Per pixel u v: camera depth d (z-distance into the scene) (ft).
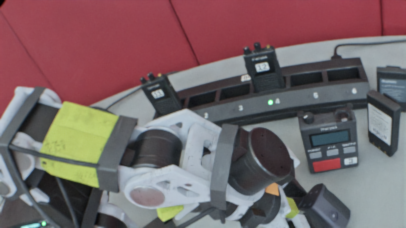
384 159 1.849
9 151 0.660
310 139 1.620
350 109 1.575
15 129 0.676
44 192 0.996
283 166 1.061
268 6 2.694
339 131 1.583
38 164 0.818
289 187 1.541
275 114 2.083
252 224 1.280
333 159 1.770
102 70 3.090
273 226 1.365
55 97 0.827
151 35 2.821
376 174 1.813
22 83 2.853
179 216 1.152
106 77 3.197
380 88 1.853
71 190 1.155
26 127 0.738
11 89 2.860
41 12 2.079
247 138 0.989
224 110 2.076
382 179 1.791
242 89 2.181
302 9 2.741
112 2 2.323
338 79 2.130
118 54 2.945
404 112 1.985
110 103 2.752
